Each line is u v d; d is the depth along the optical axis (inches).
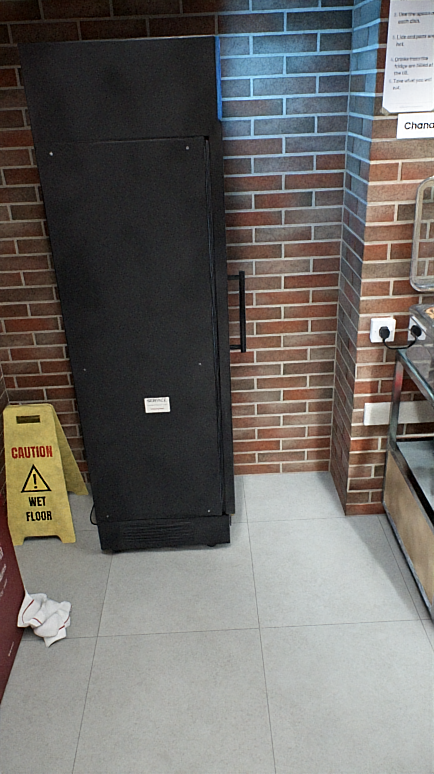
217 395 88.27
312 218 98.08
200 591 93.74
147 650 84.30
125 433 90.25
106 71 68.53
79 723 74.98
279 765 69.38
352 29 86.29
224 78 88.62
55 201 74.80
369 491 105.90
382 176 81.84
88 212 75.52
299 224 98.58
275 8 84.71
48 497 103.26
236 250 100.08
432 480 89.23
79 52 67.60
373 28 76.24
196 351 84.55
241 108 90.39
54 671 81.85
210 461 92.98
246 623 87.82
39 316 104.39
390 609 89.06
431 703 75.47
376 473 104.11
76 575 97.92
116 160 72.86
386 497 102.38
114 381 86.28
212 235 77.75
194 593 93.42
